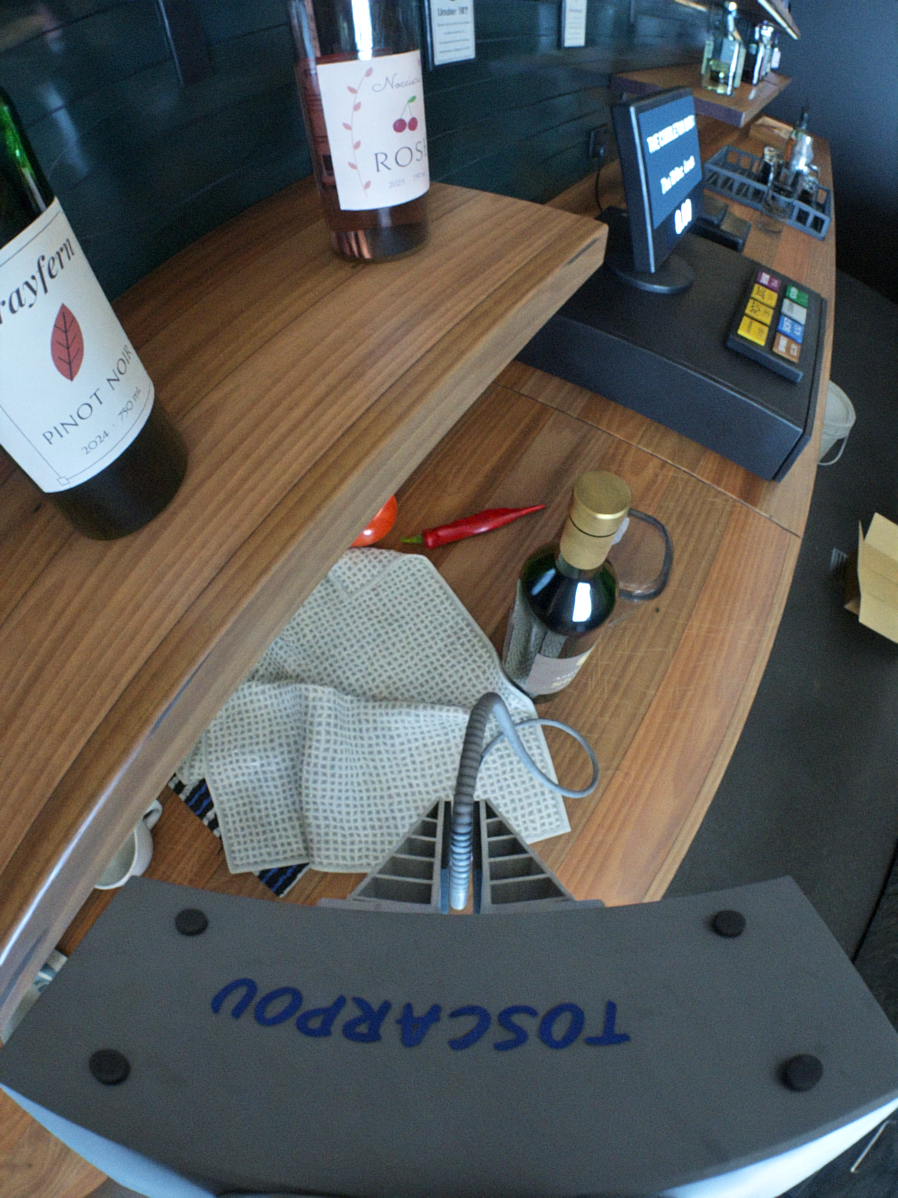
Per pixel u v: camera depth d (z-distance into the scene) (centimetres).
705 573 57.3
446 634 55.7
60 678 19.6
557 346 67.6
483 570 59.1
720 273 69.0
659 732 49.8
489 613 56.8
